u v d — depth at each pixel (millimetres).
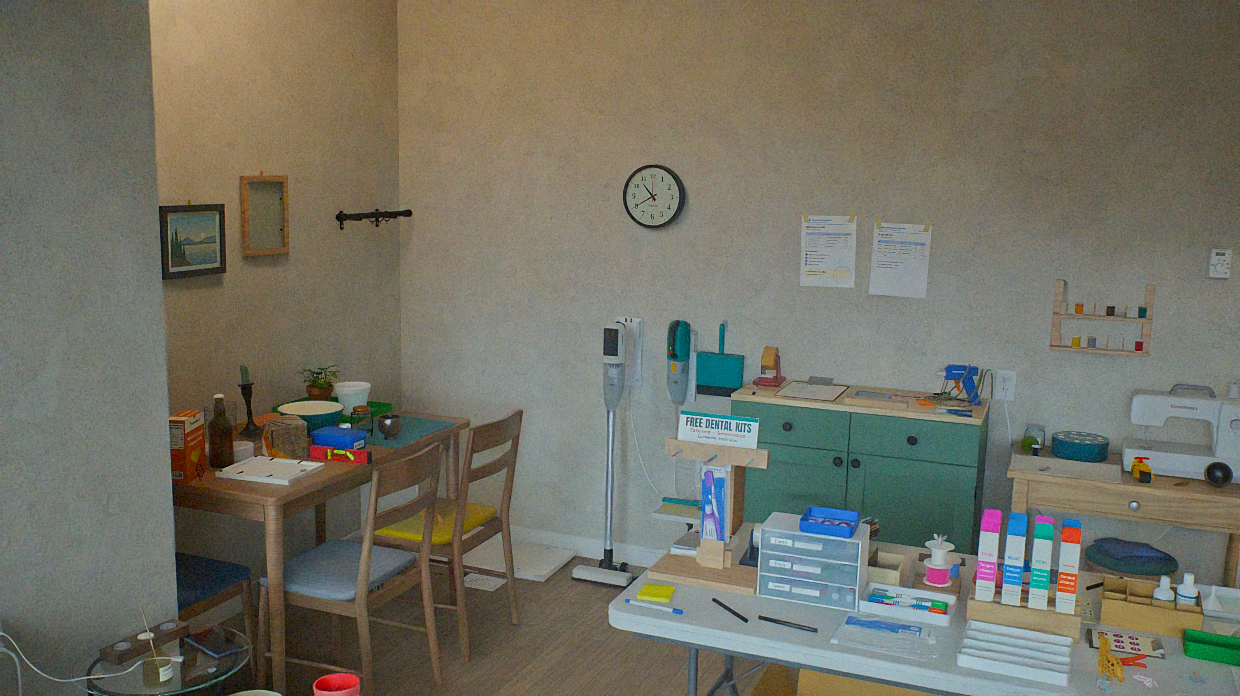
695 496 4758
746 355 4580
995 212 4133
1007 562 2461
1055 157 4028
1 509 2515
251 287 4230
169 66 3763
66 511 2681
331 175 4623
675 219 4605
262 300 4294
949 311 4248
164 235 3776
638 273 4707
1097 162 3978
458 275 5039
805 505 4147
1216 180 3845
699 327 4639
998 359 4205
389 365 5137
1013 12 4010
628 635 4179
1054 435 4033
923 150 4197
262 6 4157
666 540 4841
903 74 4184
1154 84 3874
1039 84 4012
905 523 4015
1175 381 3986
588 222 4759
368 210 4884
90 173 2664
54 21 2537
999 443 4249
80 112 2623
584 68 4663
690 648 2711
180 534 3994
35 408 2576
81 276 2664
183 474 3401
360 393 4312
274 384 4400
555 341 4903
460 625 3902
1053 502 3779
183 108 3837
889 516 4033
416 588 4588
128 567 2877
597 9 4604
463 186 4963
